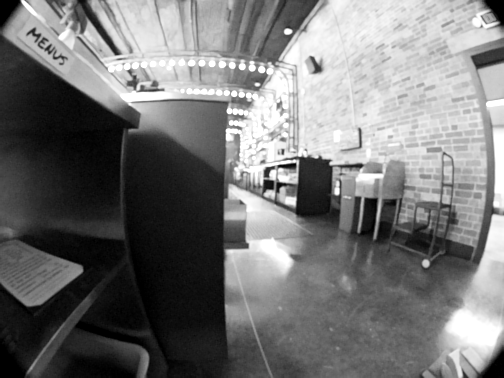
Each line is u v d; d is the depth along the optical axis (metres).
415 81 1.230
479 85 0.457
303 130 4.153
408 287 0.706
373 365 0.302
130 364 0.209
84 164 0.219
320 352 0.435
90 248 0.229
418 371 0.175
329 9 2.348
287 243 1.675
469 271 0.548
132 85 1.167
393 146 1.747
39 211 0.188
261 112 7.975
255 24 3.829
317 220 2.648
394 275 0.884
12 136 0.110
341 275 1.016
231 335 0.549
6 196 0.141
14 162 0.150
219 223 0.337
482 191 0.632
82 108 0.129
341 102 2.709
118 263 0.218
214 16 3.418
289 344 0.498
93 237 0.231
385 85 1.706
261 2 2.900
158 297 0.315
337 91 2.774
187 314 0.333
